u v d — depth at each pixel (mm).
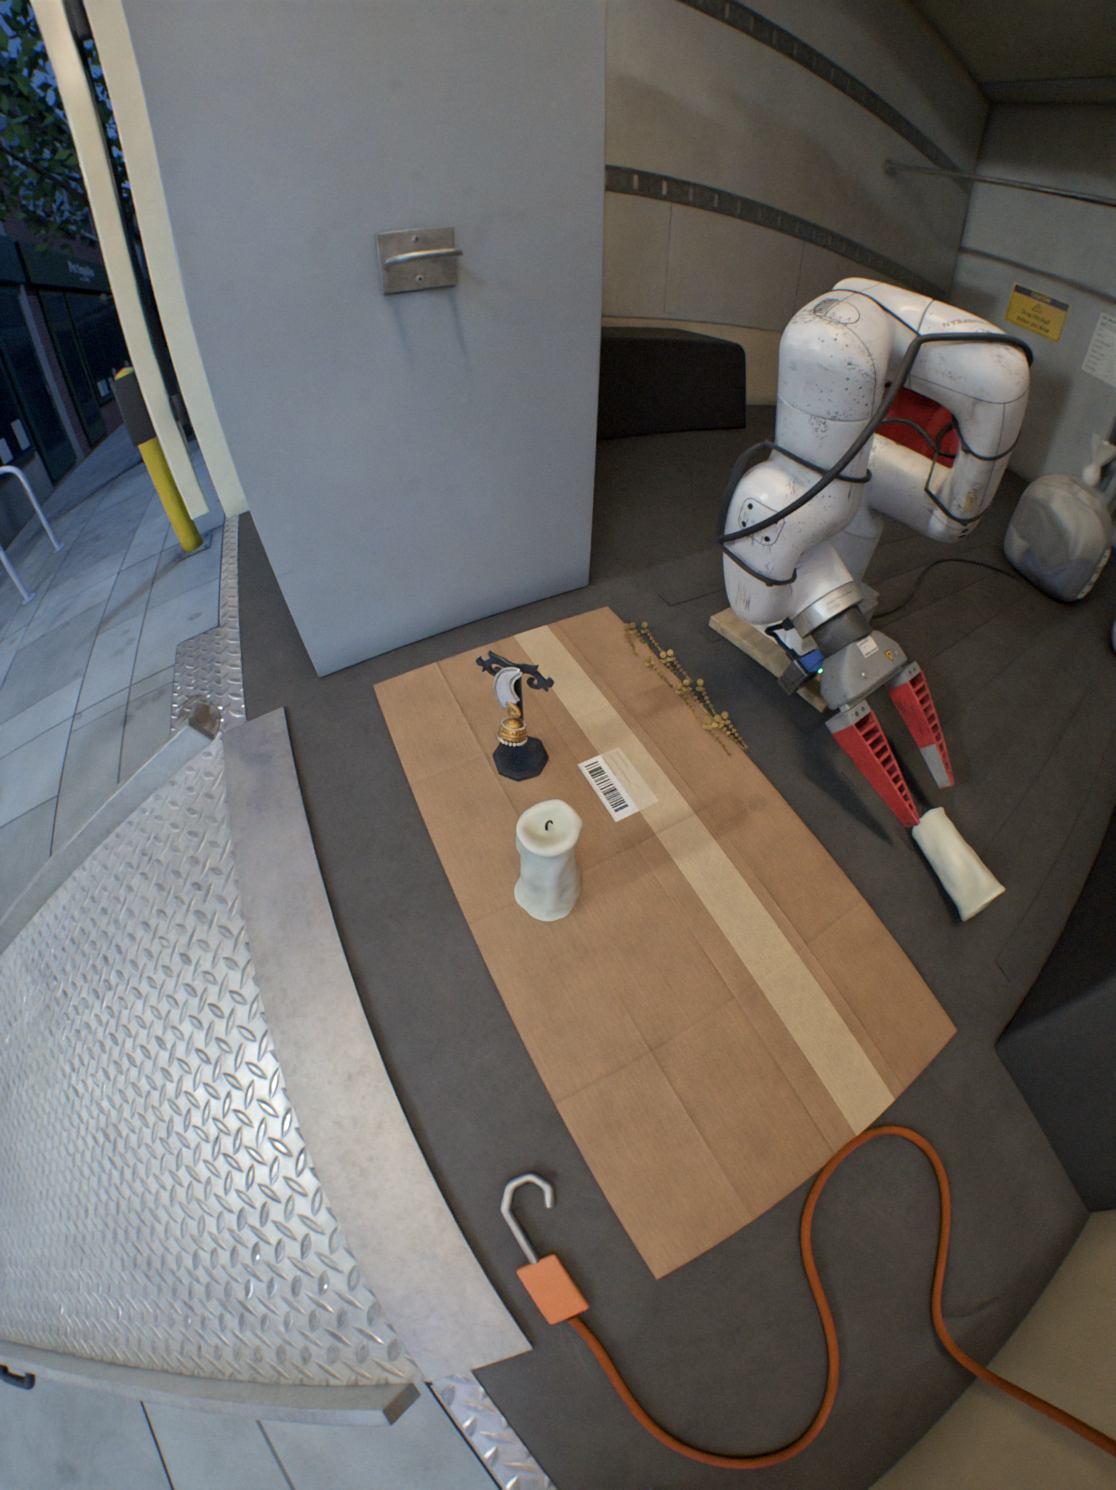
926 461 363
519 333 397
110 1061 365
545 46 154
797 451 303
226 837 453
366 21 104
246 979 368
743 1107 304
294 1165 278
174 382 3477
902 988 347
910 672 424
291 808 472
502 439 481
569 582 683
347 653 590
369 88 154
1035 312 981
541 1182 275
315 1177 271
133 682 1471
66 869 523
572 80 188
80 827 504
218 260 225
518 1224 257
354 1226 248
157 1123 318
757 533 352
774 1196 258
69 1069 375
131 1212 271
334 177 212
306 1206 259
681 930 397
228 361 296
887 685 445
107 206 340
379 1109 307
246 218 208
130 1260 240
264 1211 261
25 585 2196
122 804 518
